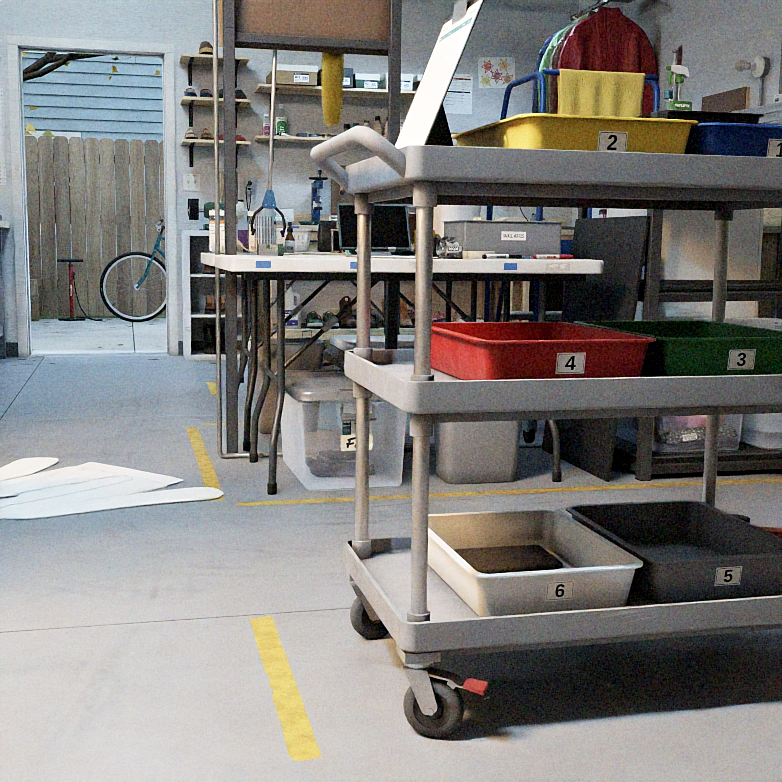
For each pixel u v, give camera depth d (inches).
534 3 307.28
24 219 284.91
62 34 278.82
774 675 78.97
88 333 363.55
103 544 110.95
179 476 143.56
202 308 296.81
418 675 67.49
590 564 78.56
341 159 300.30
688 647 84.30
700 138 70.07
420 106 73.16
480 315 316.17
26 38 276.33
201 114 289.75
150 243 433.91
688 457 145.44
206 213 284.19
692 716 71.89
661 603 74.10
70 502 126.76
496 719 71.07
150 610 91.27
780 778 63.61
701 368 71.82
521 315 179.20
